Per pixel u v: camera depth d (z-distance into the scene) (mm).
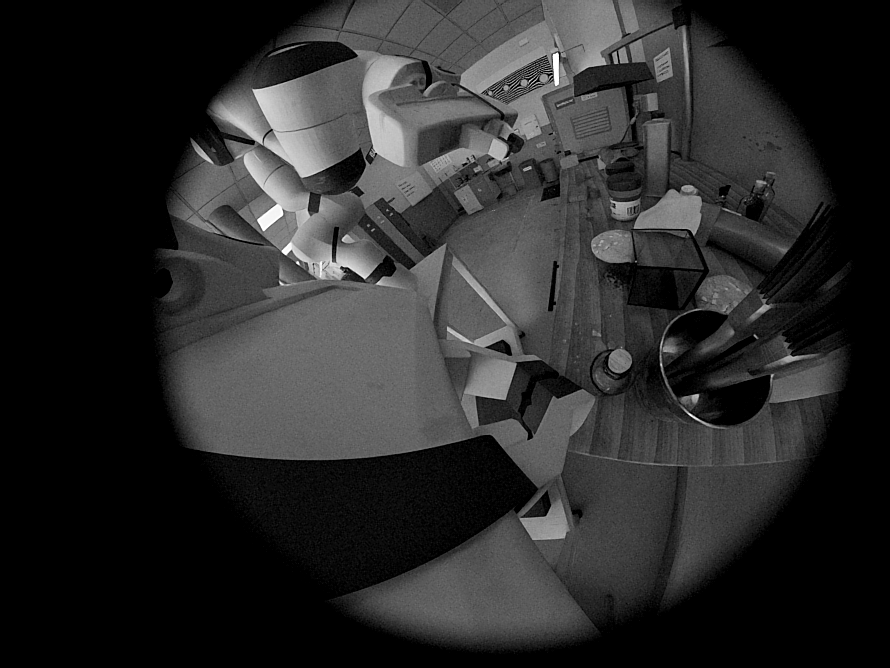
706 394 83
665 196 221
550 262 1633
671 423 98
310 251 268
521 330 1316
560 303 251
